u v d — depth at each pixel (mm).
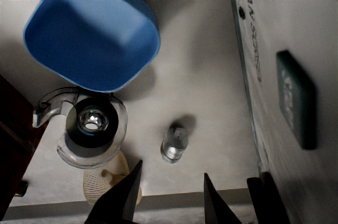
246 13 151
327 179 88
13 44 242
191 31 220
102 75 215
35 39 192
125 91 265
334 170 80
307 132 89
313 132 88
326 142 81
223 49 228
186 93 260
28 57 249
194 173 337
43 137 318
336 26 58
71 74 201
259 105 188
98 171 351
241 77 244
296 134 96
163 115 280
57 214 446
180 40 226
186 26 218
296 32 83
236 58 232
